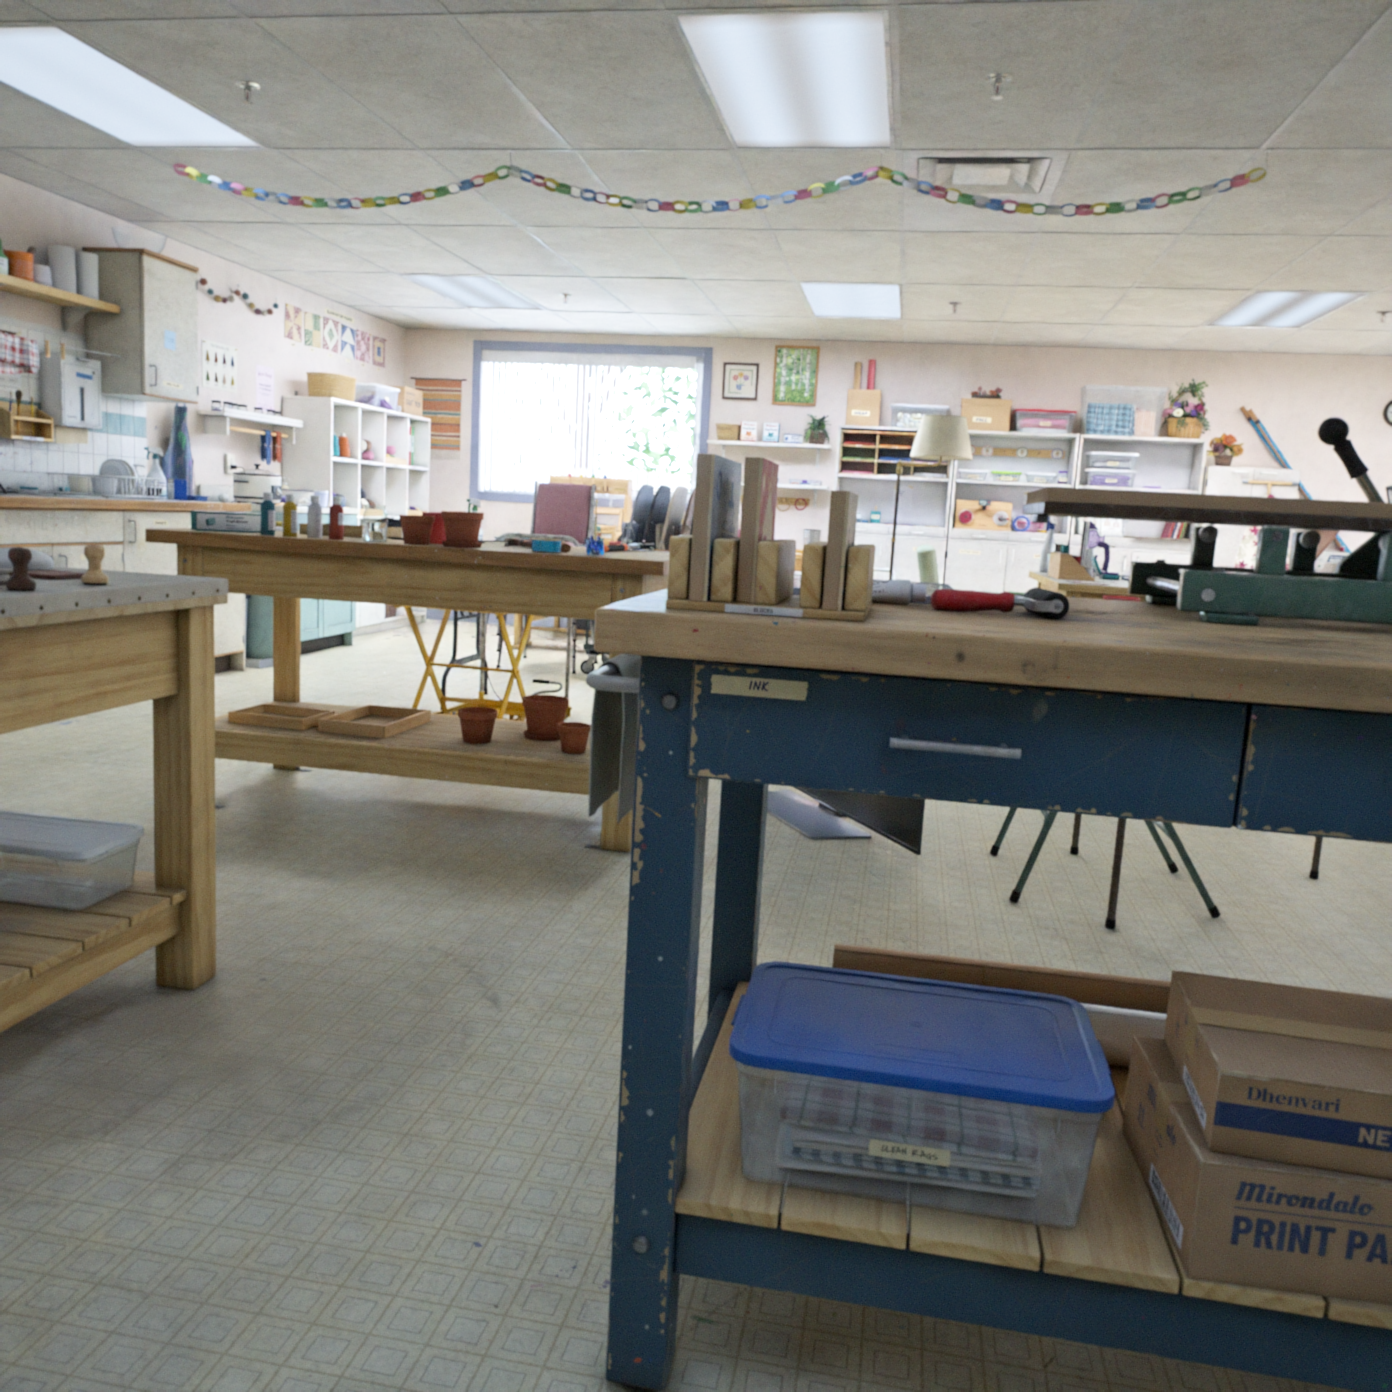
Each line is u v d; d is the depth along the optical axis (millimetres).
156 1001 2321
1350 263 5612
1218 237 5277
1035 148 4175
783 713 1212
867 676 1191
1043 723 1165
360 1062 2117
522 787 3524
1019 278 6343
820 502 9104
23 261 5275
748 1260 1324
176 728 2303
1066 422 8443
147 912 2228
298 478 7822
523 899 3031
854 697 1196
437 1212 1687
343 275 7367
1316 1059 1253
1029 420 8479
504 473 9595
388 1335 1436
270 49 3637
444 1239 1626
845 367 8932
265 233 6268
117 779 4020
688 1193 1330
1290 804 1133
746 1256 1324
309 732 3731
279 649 4223
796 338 8932
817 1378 1403
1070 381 8652
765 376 9051
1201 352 8464
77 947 2042
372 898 2977
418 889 3064
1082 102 3705
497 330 9362
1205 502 1484
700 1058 1698
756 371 9039
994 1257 1260
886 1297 1300
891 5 3079
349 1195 1716
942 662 1140
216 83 3966
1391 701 1071
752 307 7676
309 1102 1970
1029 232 5350
